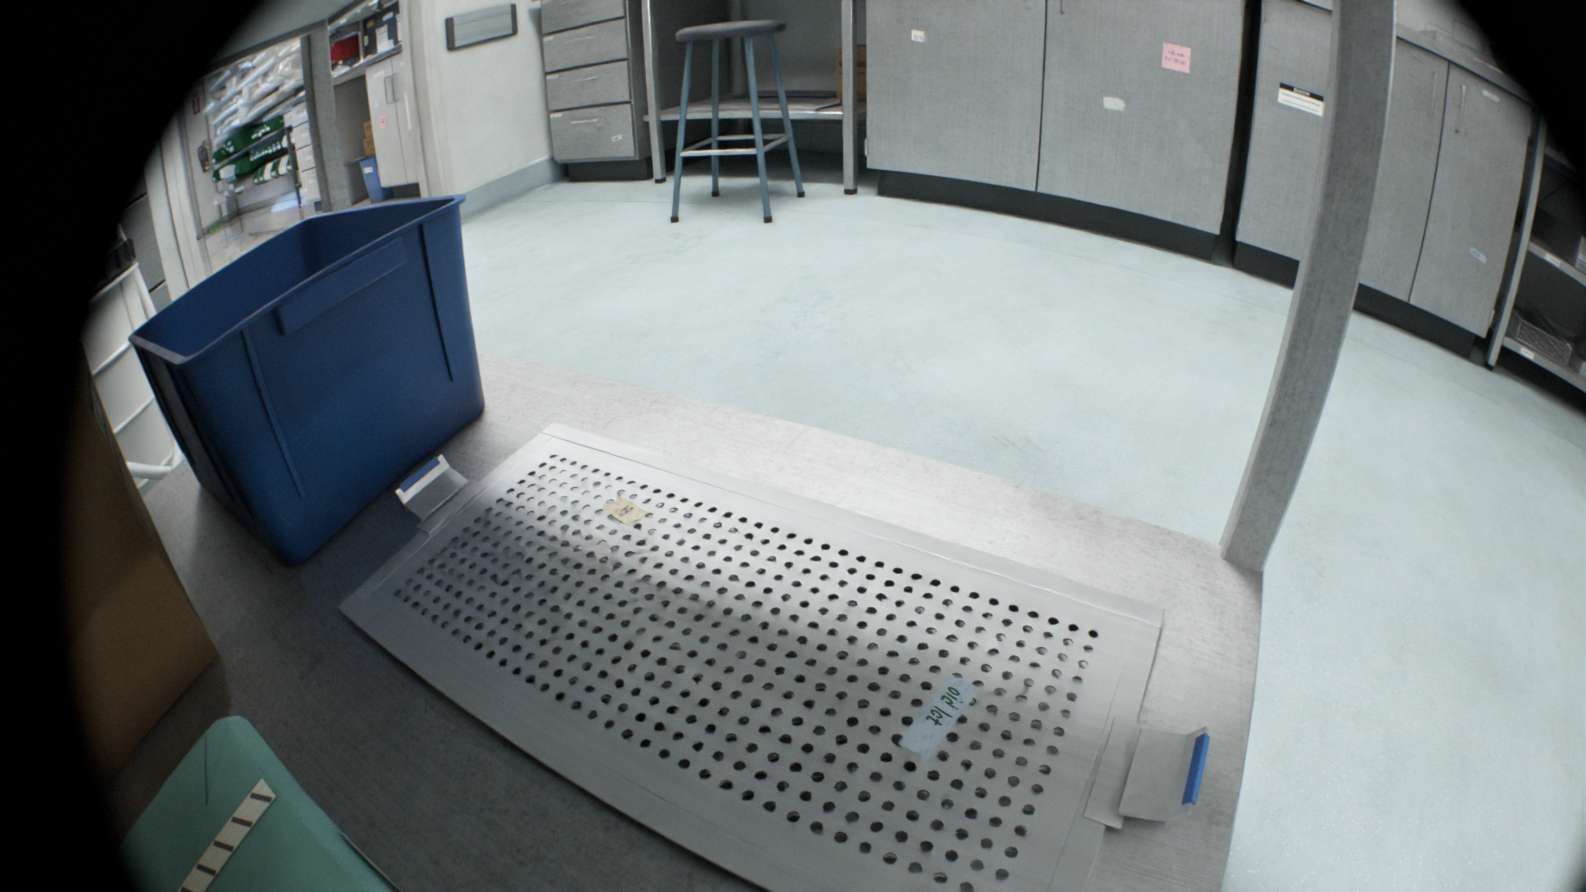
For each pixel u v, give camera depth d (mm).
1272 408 415
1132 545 509
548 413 656
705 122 2724
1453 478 1079
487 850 329
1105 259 1798
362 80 3188
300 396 445
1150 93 1599
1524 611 804
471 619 455
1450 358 1545
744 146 2866
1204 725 390
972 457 1083
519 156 2511
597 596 462
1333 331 363
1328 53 1257
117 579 305
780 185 2360
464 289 579
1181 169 1697
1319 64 1293
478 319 1571
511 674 410
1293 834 603
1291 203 1590
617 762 368
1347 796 626
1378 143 279
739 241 1868
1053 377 1274
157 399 498
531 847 334
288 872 234
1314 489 1035
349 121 3266
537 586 468
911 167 2066
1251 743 693
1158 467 1069
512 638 432
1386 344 1545
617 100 2311
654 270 1723
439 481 543
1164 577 484
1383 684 734
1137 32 1499
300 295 401
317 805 302
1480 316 1426
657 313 1507
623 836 344
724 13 2509
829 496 552
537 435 610
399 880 307
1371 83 259
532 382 706
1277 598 855
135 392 737
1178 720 394
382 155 2959
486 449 613
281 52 3342
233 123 4202
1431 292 1489
